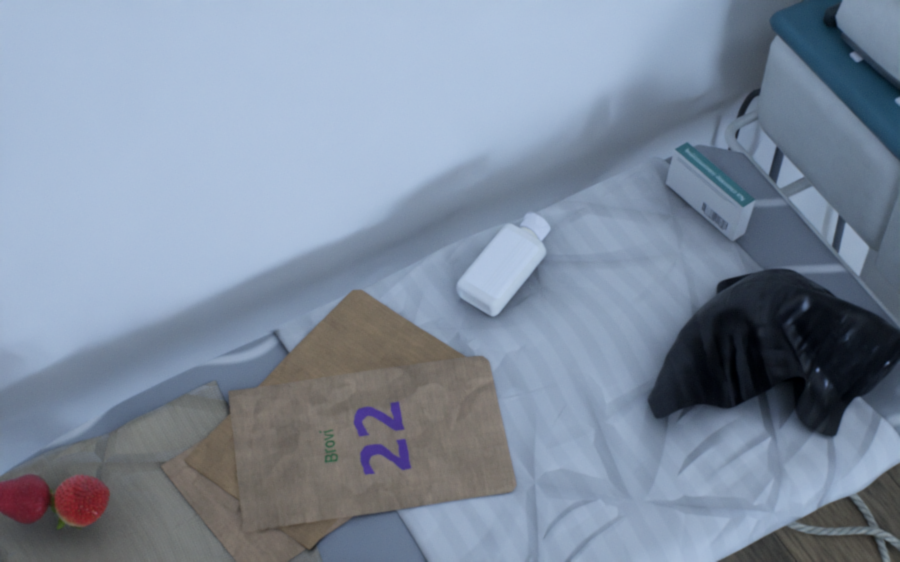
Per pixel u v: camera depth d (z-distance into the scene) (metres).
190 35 1.129
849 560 2.196
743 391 1.272
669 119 1.527
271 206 1.316
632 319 1.340
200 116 1.195
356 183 1.352
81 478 1.190
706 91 1.524
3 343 1.271
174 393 1.297
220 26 1.137
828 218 1.856
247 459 1.255
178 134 1.197
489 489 1.240
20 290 1.235
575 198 1.417
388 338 1.325
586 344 1.325
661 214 1.408
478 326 1.335
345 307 1.342
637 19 1.383
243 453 1.259
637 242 1.389
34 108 1.105
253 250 1.347
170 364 1.407
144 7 1.088
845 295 1.356
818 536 2.218
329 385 1.295
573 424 1.278
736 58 1.508
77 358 1.334
